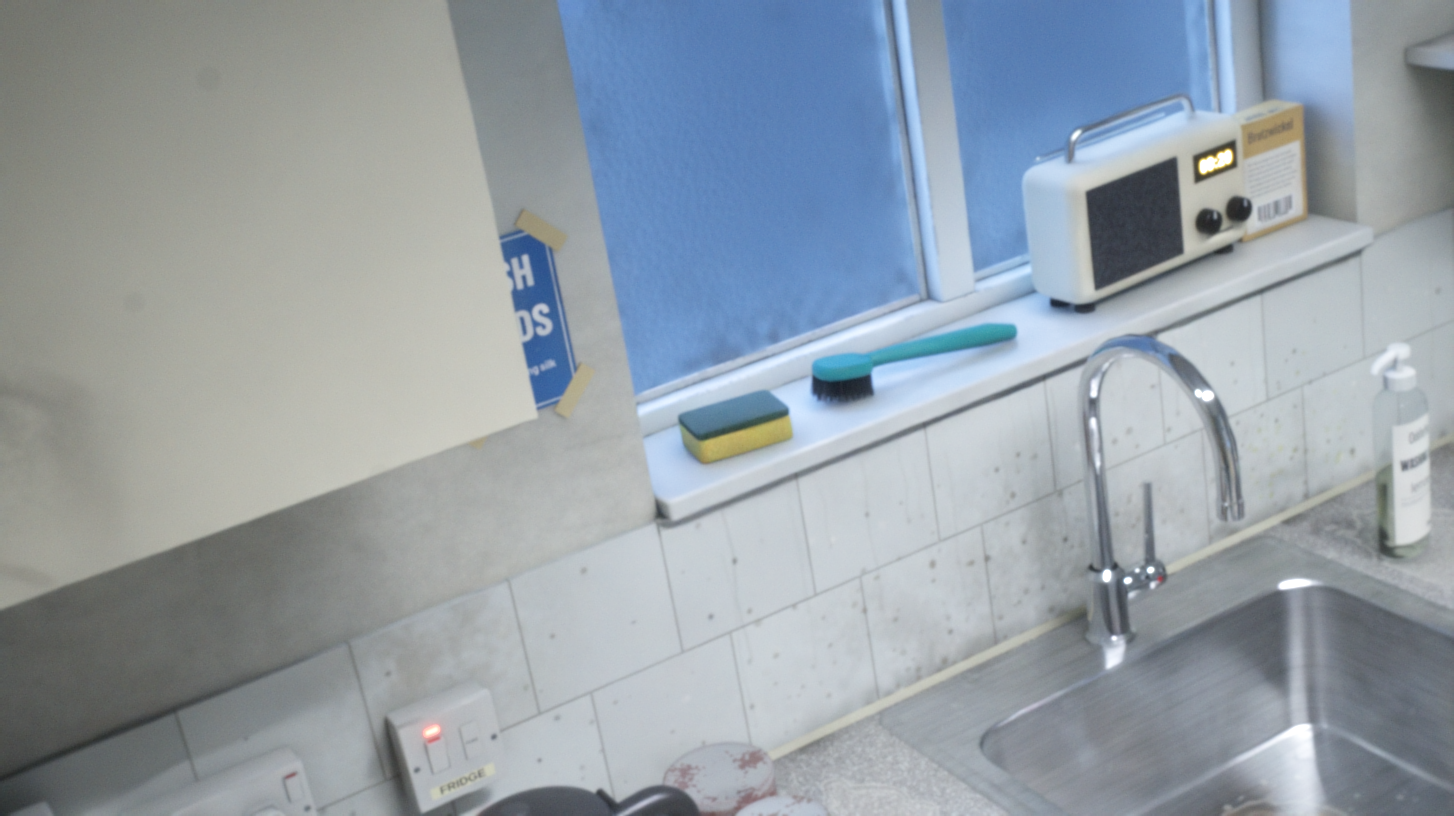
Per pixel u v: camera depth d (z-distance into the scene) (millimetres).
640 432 1692
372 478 1571
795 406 1857
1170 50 2103
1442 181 2146
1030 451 1924
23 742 1479
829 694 1871
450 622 1635
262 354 1171
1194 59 2124
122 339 1125
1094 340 1906
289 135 1144
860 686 1889
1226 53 2119
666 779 1709
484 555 1644
